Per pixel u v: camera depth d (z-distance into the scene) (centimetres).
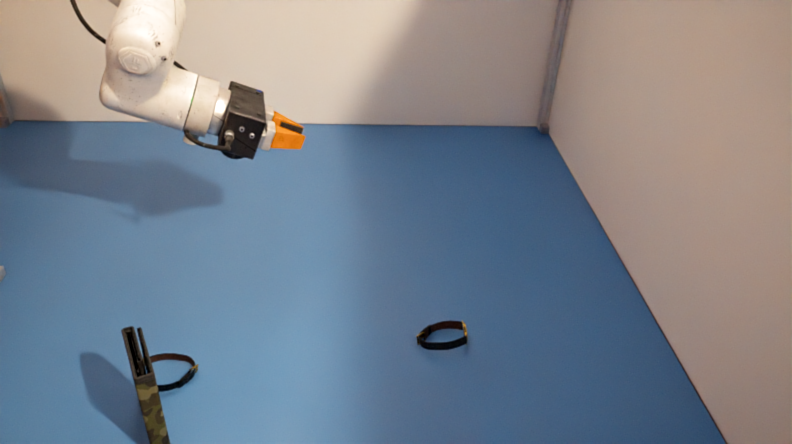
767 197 72.9
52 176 125.4
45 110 143.3
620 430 81.5
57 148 134.6
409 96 147.1
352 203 122.1
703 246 85.8
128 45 72.1
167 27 75.1
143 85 77.0
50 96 141.6
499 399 84.8
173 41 75.6
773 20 71.9
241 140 82.8
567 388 86.9
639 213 104.4
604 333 96.0
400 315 97.2
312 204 121.3
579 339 94.7
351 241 112.2
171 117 81.6
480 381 87.2
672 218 93.9
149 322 93.7
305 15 135.6
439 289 102.6
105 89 78.5
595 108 122.5
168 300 97.7
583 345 93.7
